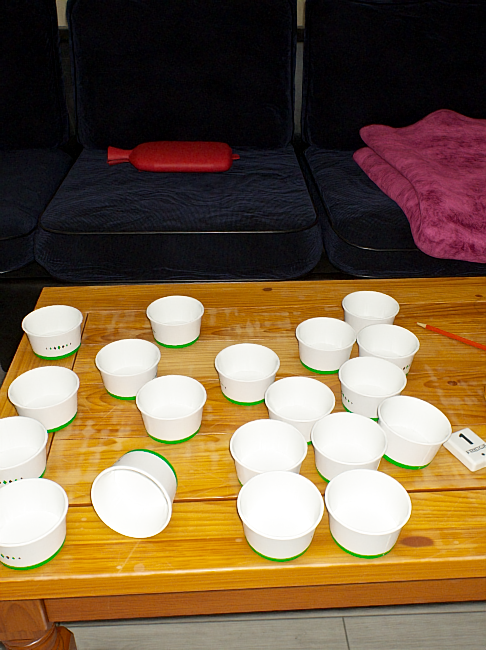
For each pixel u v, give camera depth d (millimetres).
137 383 835
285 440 749
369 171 1644
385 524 669
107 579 625
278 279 1423
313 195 1689
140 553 644
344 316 991
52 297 1087
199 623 1028
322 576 642
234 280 1420
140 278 1414
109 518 667
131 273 1399
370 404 797
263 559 639
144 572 626
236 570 630
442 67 1794
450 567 646
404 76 1792
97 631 1016
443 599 732
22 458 748
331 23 1771
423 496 711
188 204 1486
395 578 651
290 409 826
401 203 1445
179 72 1764
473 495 712
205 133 1809
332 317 1033
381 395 785
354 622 1031
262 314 1040
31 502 678
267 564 634
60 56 1817
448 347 961
